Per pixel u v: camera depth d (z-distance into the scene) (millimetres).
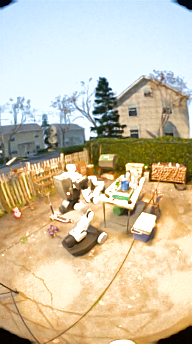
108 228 1870
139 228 1405
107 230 1822
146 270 914
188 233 1240
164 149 3409
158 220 1811
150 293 562
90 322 293
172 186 3009
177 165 2947
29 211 2484
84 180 1106
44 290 679
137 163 4050
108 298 623
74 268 1092
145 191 3036
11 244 1350
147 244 1348
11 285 574
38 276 878
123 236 1625
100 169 5033
